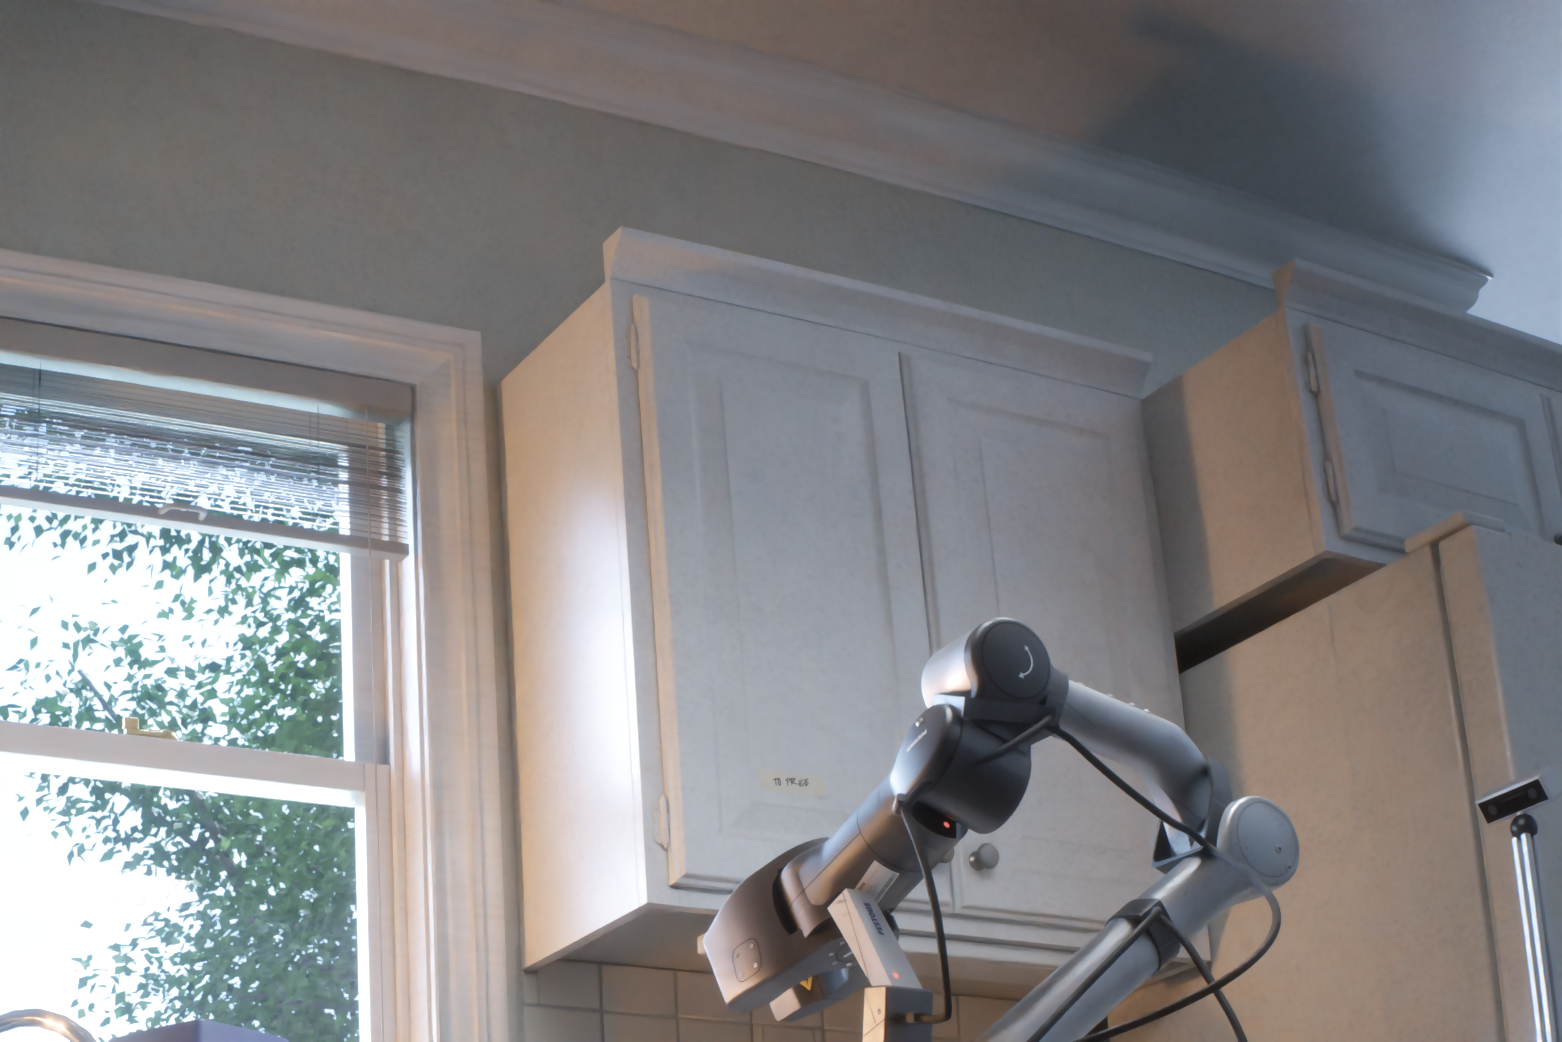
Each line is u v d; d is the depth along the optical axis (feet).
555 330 10.598
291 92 11.091
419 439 10.815
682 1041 10.566
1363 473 10.149
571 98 11.645
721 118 11.928
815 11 11.529
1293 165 12.672
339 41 11.216
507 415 10.946
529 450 10.724
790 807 9.782
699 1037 10.602
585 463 10.254
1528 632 9.271
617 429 10.031
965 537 10.493
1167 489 10.977
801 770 9.842
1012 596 10.484
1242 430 10.537
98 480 10.209
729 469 10.089
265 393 10.593
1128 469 10.940
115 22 10.846
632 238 10.156
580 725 10.103
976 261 12.388
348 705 10.813
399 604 10.786
